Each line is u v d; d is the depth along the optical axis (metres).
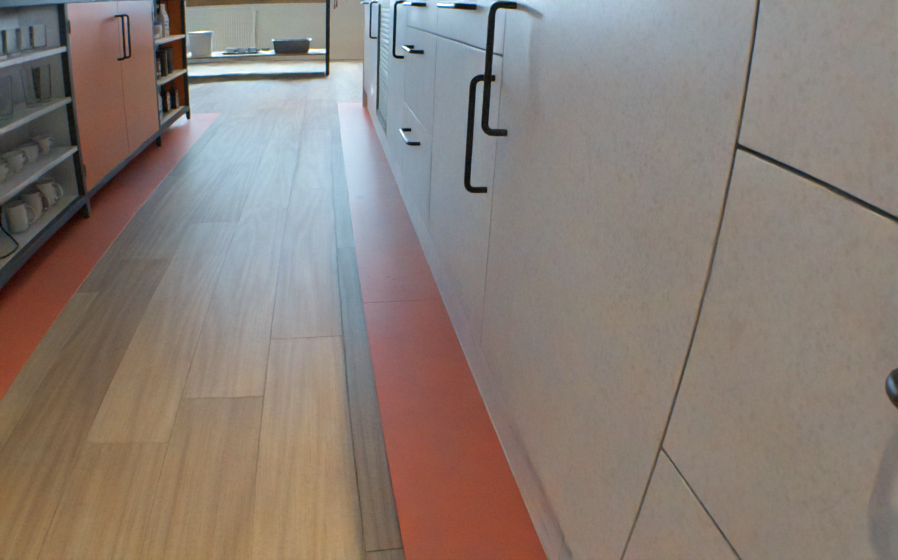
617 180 0.575
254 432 1.108
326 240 2.010
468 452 1.102
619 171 0.569
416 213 2.097
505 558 0.872
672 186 0.478
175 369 1.272
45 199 1.896
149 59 2.861
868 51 0.266
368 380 1.297
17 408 1.070
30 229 1.720
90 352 1.294
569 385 0.713
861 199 0.283
